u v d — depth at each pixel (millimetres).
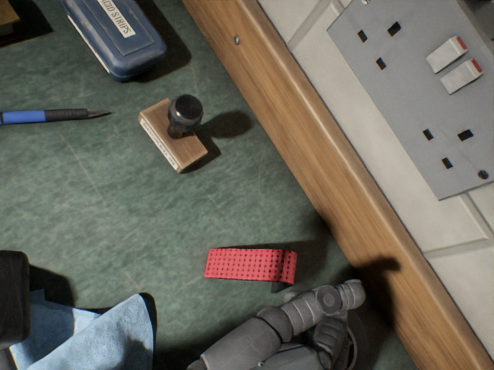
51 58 381
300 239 426
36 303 317
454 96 252
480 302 356
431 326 389
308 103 380
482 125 247
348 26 286
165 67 424
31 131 356
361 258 423
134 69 380
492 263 328
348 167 377
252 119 447
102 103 388
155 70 419
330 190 411
